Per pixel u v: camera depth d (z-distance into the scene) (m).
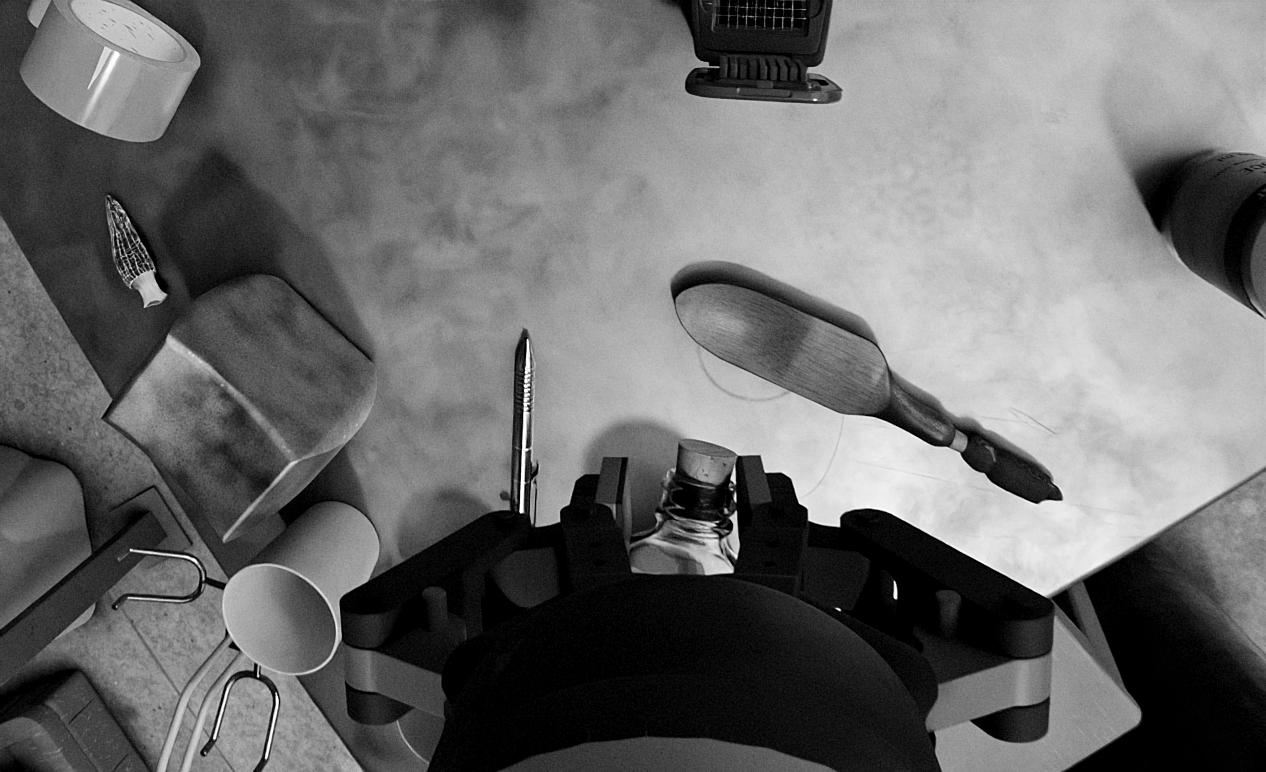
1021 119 0.494
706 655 0.112
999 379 0.497
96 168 0.701
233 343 0.552
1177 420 0.460
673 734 0.096
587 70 0.579
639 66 0.568
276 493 0.512
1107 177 0.477
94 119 0.592
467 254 0.606
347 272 0.635
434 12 0.612
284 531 0.602
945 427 0.492
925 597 0.166
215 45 0.666
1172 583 0.900
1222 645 0.774
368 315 0.630
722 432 0.552
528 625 0.138
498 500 0.600
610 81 0.575
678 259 0.561
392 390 0.625
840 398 0.518
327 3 0.637
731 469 0.238
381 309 0.627
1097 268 0.478
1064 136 0.485
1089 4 0.480
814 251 0.534
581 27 0.580
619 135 0.573
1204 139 0.458
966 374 0.503
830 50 0.531
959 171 0.506
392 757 0.627
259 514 0.520
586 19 0.579
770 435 0.542
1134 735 0.761
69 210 0.710
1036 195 0.491
